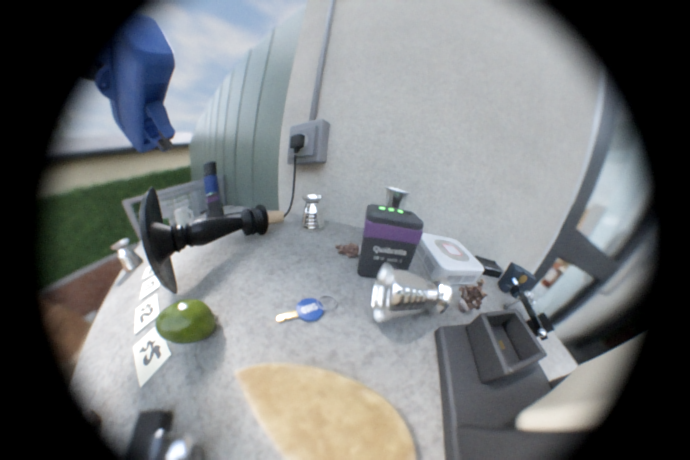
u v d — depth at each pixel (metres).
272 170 0.384
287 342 0.094
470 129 0.134
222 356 0.055
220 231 0.159
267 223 0.252
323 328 0.115
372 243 0.160
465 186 0.207
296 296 0.148
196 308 0.058
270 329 0.101
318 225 0.307
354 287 0.171
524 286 0.092
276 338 0.094
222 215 0.341
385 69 0.124
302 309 0.128
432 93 0.126
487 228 0.214
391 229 0.147
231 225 0.183
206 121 0.382
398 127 0.209
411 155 0.233
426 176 0.242
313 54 0.121
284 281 0.166
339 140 0.271
